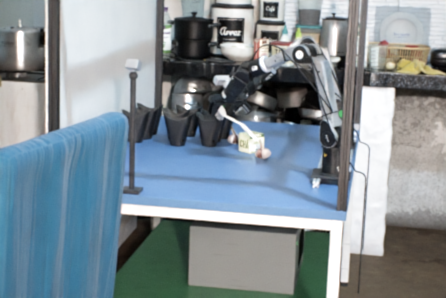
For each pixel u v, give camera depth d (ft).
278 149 12.174
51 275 5.743
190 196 9.705
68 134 5.754
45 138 5.545
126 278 11.953
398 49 15.841
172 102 16.315
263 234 11.516
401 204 17.405
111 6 11.632
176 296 11.398
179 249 13.181
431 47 16.788
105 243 6.542
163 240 13.560
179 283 11.844
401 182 17.326
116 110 12.169
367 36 15.615
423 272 14.984
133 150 9.678
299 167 11.197
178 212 9.647
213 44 16.228
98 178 6.117
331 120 10.381
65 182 5.773
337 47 16.021
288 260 11.529
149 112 12.222
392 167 17.305
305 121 16.148
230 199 9.645
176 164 11.118
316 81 10.183
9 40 13.463
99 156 6.095
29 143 5.382
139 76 13.216
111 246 6.614
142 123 12.166
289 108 16.712
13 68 13.534
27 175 5.303
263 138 11.962
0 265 5.201
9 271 5.246
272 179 10.558
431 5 16.655
